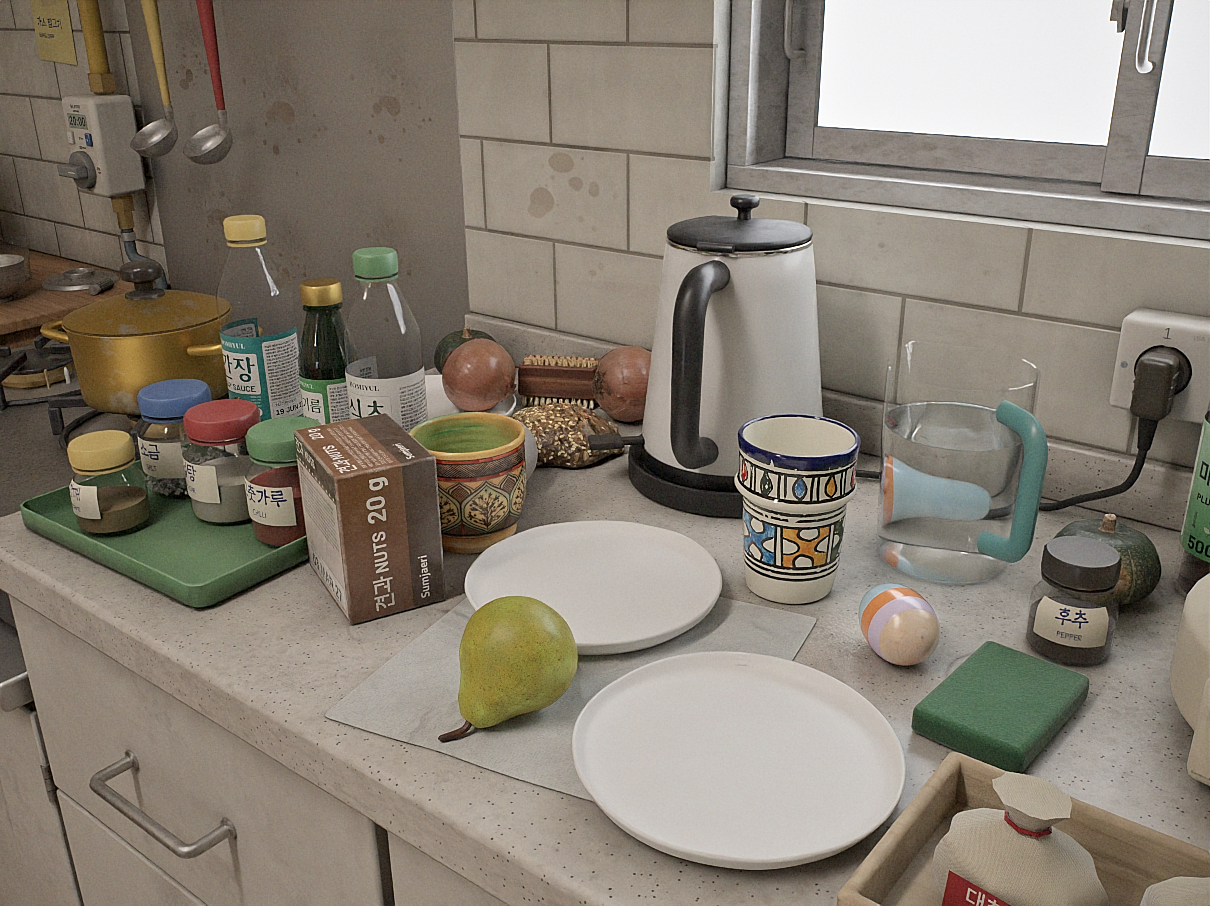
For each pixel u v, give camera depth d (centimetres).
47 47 171.7
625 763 61.3
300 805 73.1
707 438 90.3
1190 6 83.4
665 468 93.9
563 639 64.6
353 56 130.7
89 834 100.1
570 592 78.8
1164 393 80.2
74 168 156.2
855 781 60.0
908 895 52.5
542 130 116.8
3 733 106.3
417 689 69.3
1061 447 92.0
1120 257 85.6
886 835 52.9
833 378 104.4
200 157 137.9
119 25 158.3
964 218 93.1
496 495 83.9
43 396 132.0
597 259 117.6
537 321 125.7
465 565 84.5
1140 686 69.0
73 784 98.6
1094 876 48.2
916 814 54.3
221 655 73.4
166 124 148.8
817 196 102.8
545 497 95.6
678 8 102.6
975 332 94.6
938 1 98.4
